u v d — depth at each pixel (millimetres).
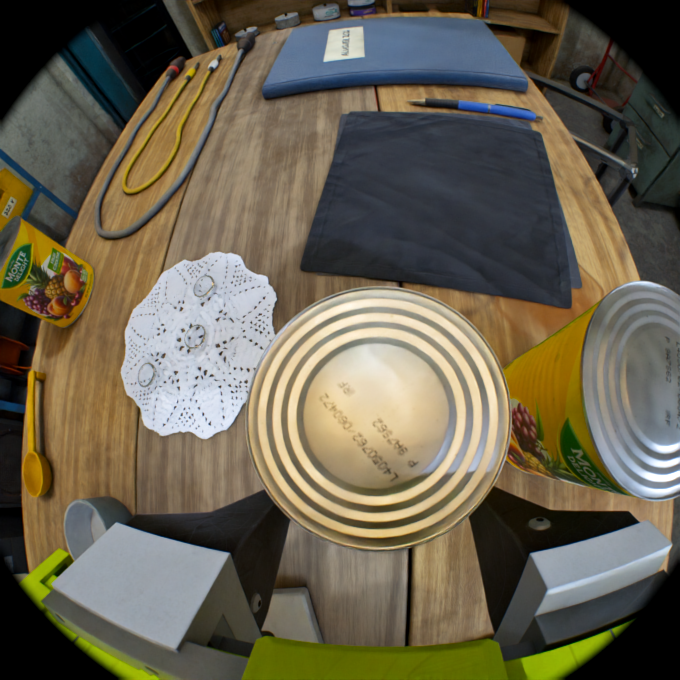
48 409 225
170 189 265
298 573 158
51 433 216
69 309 234
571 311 177
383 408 83
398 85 274
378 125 251
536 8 883
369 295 93
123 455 198
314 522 76
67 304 230
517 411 124
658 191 823
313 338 92
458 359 84
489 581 71
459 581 142
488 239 199
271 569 82
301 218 232
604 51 975
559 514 66
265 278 219
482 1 816
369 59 274
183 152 295
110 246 269
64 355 239
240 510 85
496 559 69
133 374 214
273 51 355
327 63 283
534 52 1120
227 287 223
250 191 251
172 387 205
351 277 209
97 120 1519
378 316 91
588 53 1038
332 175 238
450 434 78
